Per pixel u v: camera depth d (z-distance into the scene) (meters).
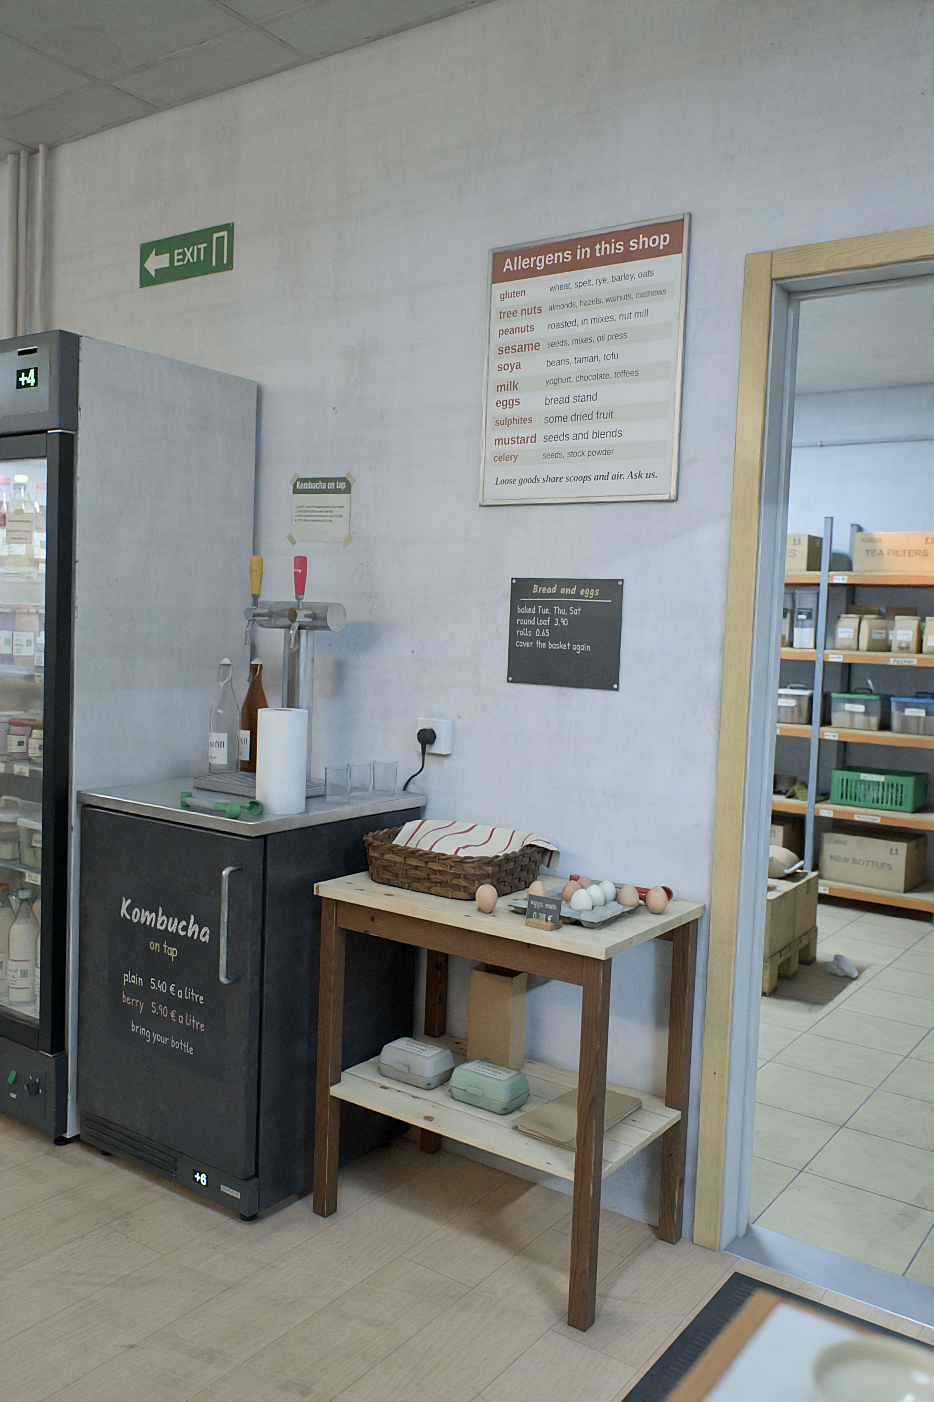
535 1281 2.353
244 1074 2.461
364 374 2.989
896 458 5.842
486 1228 2.551
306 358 3.103
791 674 6.192
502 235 2.731
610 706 2.607
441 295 2.839
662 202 2.494
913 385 5.783
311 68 3.059
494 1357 2.105
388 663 2.974
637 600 2.559
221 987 2.492
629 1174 2.618
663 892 2.372
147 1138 2.679
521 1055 2.688
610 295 2.562
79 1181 2.690
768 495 2.406
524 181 2.692
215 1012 2.506
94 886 2.734
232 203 3.244
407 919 2.410
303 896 2.563
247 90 3.196
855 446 5.958
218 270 3.280
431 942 2.376
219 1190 2.541
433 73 2.831
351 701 3.051
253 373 3.219
